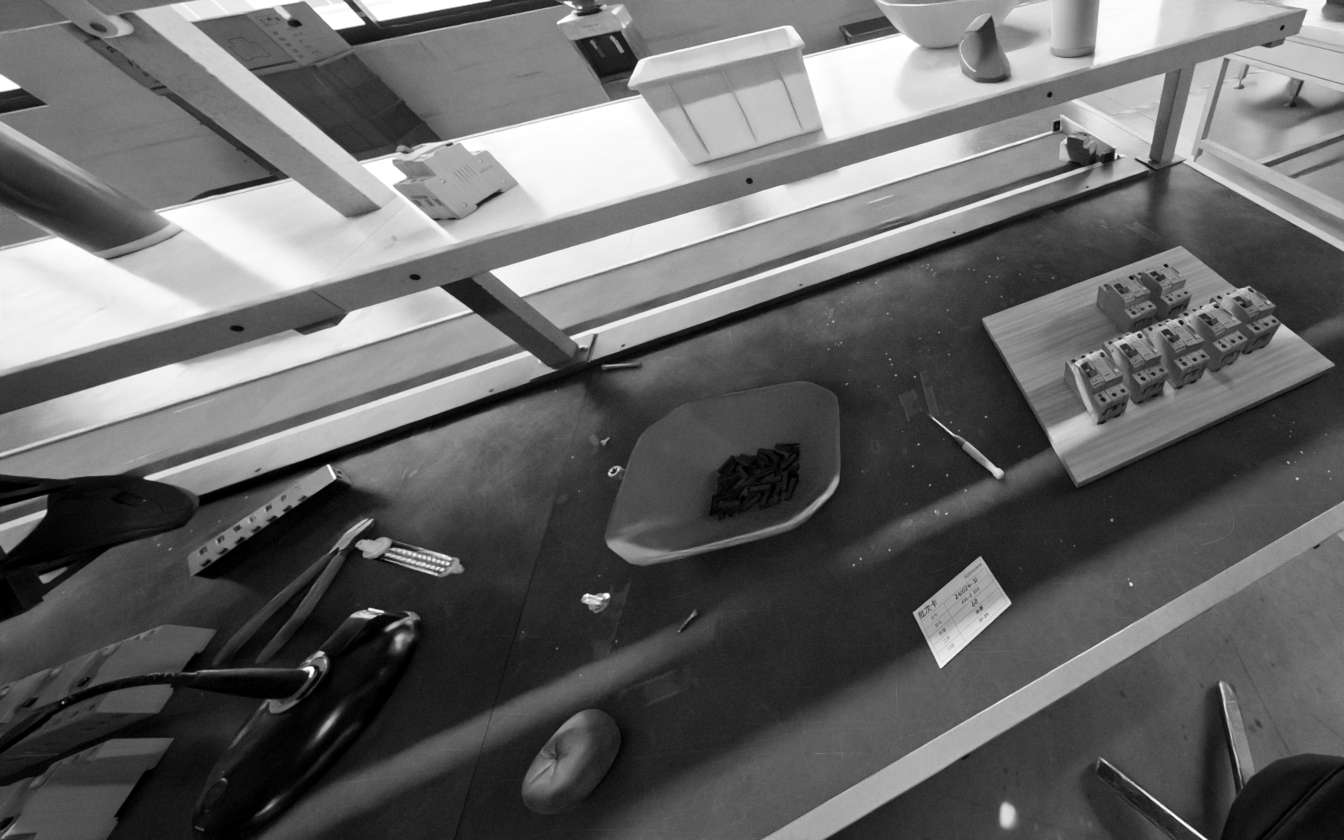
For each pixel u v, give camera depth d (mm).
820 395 604
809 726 405
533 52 2894
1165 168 1019
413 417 726
